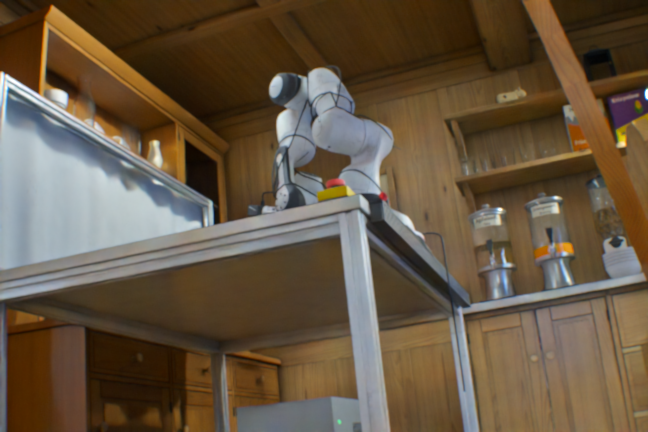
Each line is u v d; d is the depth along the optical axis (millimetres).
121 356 2404
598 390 2531
